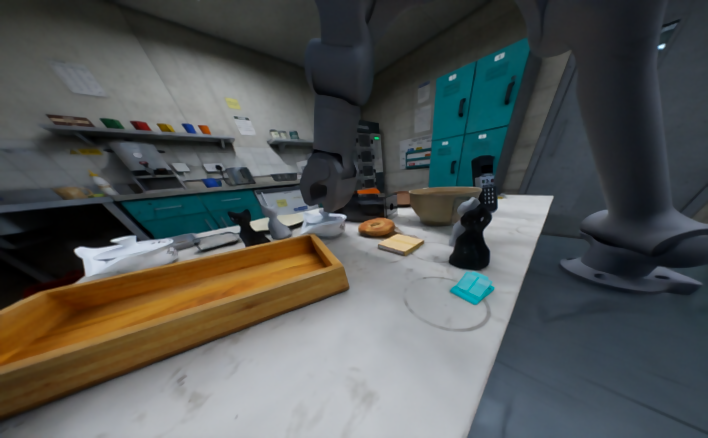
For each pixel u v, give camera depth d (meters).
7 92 0.964
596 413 0.130
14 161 1.032
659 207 0.200
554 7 0.146
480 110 1.284
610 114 0.173
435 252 0.284
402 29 1.463
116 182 1.295
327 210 0.323
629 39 0.140
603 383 0.147
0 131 0.984
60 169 1.134
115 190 1.224
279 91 1.781
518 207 0.520
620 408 0.132
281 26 1.338
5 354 0.145
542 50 0.181
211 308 0.139
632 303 0.222
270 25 1.322
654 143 0.173
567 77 1.203
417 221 0.465
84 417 0.109
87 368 0.117
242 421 0.101
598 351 0.171
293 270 0.249
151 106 1.293
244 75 1.571
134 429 0.101
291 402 0.108
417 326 0.153
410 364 0.123
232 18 1.241
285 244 0.282
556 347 0.178
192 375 0.128
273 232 0.405
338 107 0.215
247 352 0.142
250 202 1.428
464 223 0.208
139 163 1.146
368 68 0.199
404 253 0.278
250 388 0.117
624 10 0.130
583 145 1.298
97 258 0.257
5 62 0.938
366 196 0.474
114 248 0.299
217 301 0.145
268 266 0.267
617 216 0.228
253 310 0.158
